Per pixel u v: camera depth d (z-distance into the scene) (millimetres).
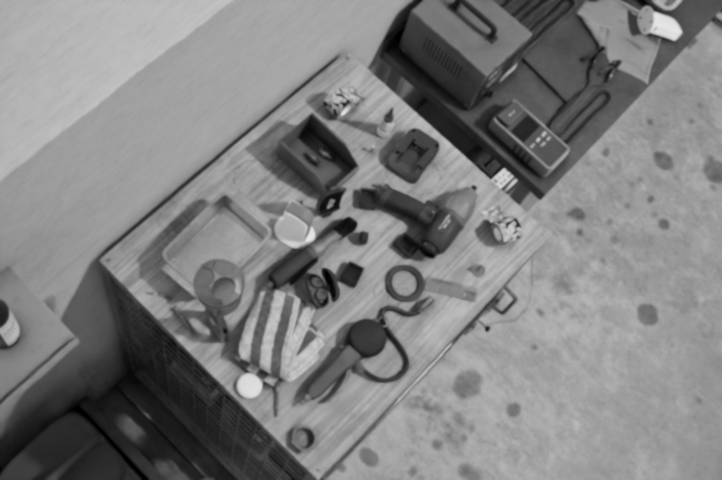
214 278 1805
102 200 1921
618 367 3342
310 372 2077
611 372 3331
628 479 3195
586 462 3195
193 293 2047
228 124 2170
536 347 3323
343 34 2332
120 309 2371
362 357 2108
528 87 2696
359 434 2043
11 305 1760
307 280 2127
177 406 2793
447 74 2579
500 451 3166
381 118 2339
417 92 3386
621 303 3436
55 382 2538
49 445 2472
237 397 2033
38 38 1328
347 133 2309
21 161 1544
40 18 1296
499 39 2509
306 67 2299
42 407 2606
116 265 2099
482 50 2487
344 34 2338
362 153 2295
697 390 3355
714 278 3535
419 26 2522
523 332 3337
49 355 1737
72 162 1693
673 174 3677
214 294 1800
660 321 3434
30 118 1469
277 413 2029
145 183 2036
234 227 2171
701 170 3705
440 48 2522
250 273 2141
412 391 3197
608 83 2745
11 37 1274
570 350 3338
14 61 1321
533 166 2581
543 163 2547
